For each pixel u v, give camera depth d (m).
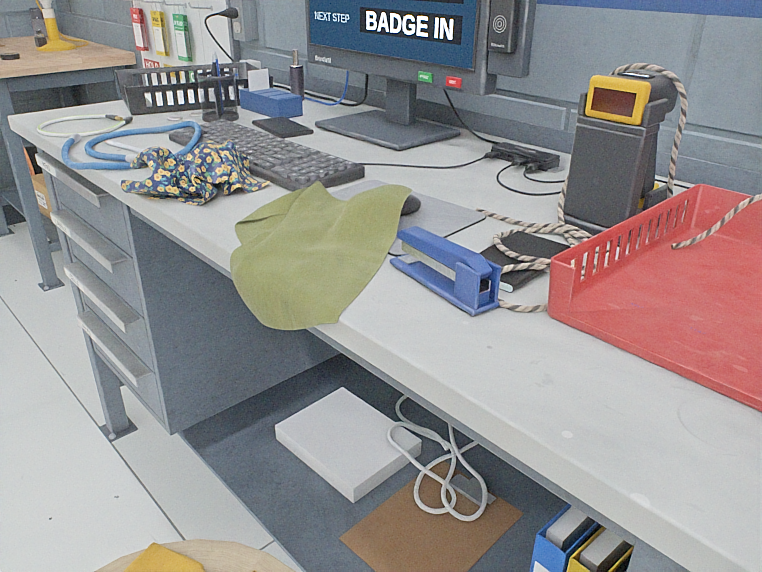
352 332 0.625
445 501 1.316
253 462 1.447
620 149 0.749
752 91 0.930
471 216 0.873
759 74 0.916
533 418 0.499
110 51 2.509
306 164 1.026
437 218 0.866
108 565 0.681
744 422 0.496
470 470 1.409
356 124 1.303
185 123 1.247
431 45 1.123
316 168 1.007
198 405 1.404
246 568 0.673
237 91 1.501
